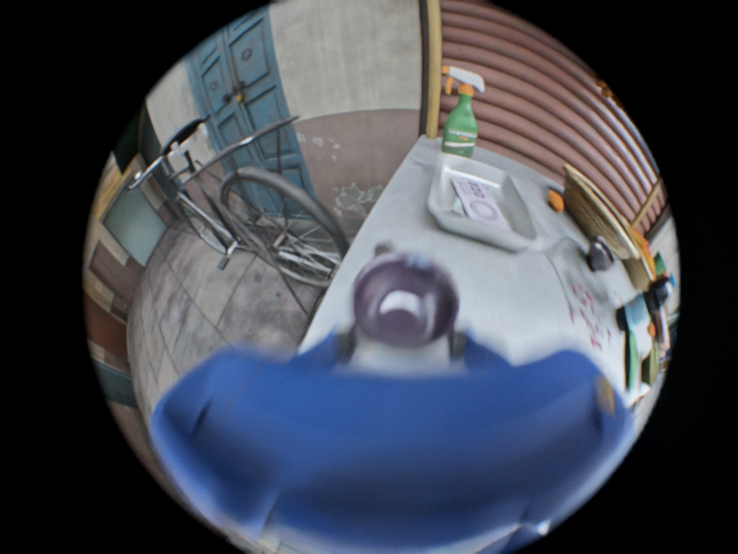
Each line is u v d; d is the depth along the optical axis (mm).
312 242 1098
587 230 175
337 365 64
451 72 140
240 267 1050
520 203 178
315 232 1145
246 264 1058
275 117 500
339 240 453
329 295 157
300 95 353
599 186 215
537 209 221
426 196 225
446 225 175
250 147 654
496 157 345
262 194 1065
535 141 302
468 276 159
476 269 162
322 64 233
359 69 259
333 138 535
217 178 379
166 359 628
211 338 774
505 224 185
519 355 54
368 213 873
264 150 705
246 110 424
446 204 214
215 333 793
